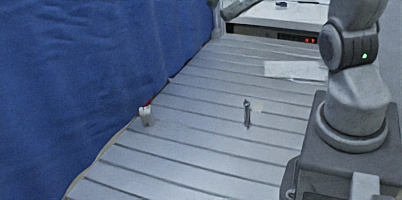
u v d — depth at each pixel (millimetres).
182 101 900
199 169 684
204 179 661
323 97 565
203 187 642
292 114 853
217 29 1255
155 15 872
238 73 1044
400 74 1292
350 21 394
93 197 607
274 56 1133
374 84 423
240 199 619
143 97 872
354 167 423
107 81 708
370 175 411
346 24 404
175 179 658
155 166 688
